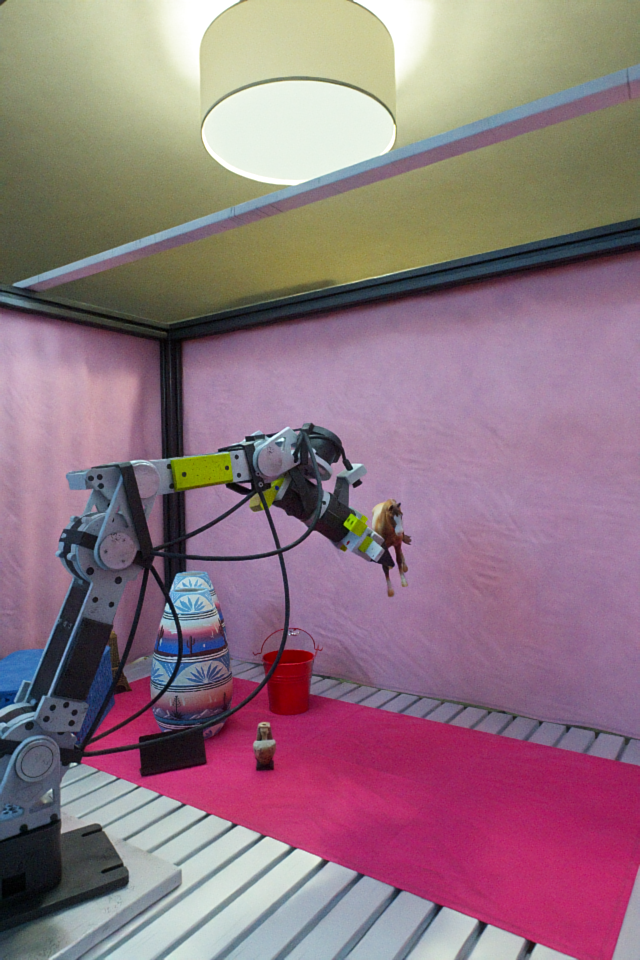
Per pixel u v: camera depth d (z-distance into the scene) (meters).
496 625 1.208
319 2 1.391
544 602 1.145
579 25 1.617
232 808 0.862
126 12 1.540
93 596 0.700
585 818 0.819
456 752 1.022
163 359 1.643
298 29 1.385
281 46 1.387
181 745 0.995
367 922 0.641
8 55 1.686
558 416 1.132
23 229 2.840
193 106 1.933
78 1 1.502
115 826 0.825
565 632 1.130
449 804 0.861
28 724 0.655
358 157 1.750
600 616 1.100
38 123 2.007
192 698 1.062
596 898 0.665
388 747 1.046
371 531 0.920
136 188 2.466
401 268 3.480
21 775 0.641
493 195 2.592
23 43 1.641
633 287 1.057
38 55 1.688
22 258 3.205
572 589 1.125
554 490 1.136
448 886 0.689
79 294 3.837
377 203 2.646
